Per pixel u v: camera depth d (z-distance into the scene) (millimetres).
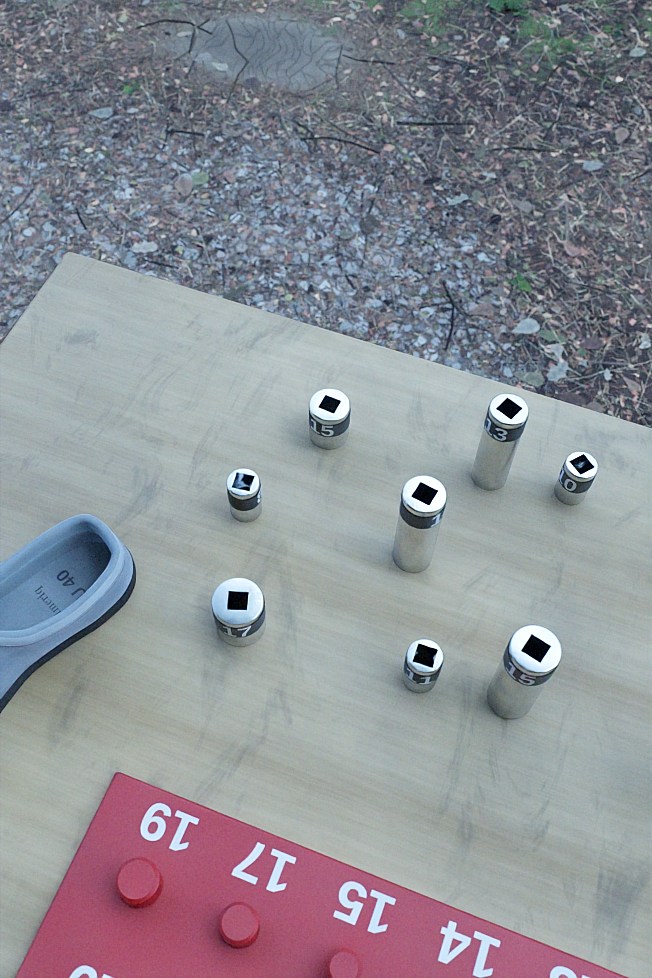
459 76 1905
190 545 506
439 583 497
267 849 421
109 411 550
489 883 422
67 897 410
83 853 419
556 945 410
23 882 420
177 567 499
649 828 435
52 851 427
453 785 444
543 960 400
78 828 432
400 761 449
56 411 549
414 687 461
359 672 471
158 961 398
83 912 407
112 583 463
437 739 455
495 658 476
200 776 445
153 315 587
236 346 575
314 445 540
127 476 528
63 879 414
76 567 489
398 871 424
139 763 447
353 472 531
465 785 444
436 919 407
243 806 438
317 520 515
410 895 412
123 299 593
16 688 460
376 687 468
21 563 466
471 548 507
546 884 422
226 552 504
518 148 1796
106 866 416
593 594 495
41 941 401
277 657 475
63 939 401
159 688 466
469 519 516
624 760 451
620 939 411
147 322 584
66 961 397
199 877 414
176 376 563
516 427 475
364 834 432
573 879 424
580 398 1501
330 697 465
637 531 514
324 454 537
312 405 519
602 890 421
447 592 494
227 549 505
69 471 529
